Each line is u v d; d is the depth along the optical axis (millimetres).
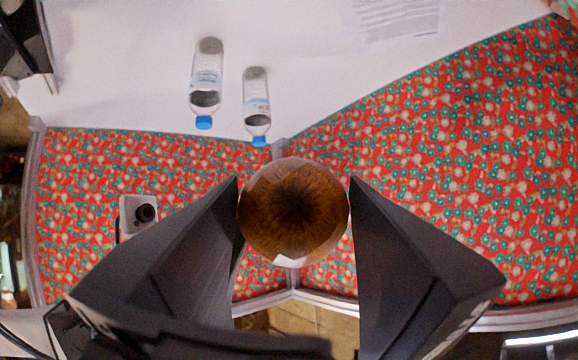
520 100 216
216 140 736
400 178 475
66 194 391
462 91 329
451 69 341
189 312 52
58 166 383
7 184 1087
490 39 239
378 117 523
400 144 474
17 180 1232
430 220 406
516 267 220
